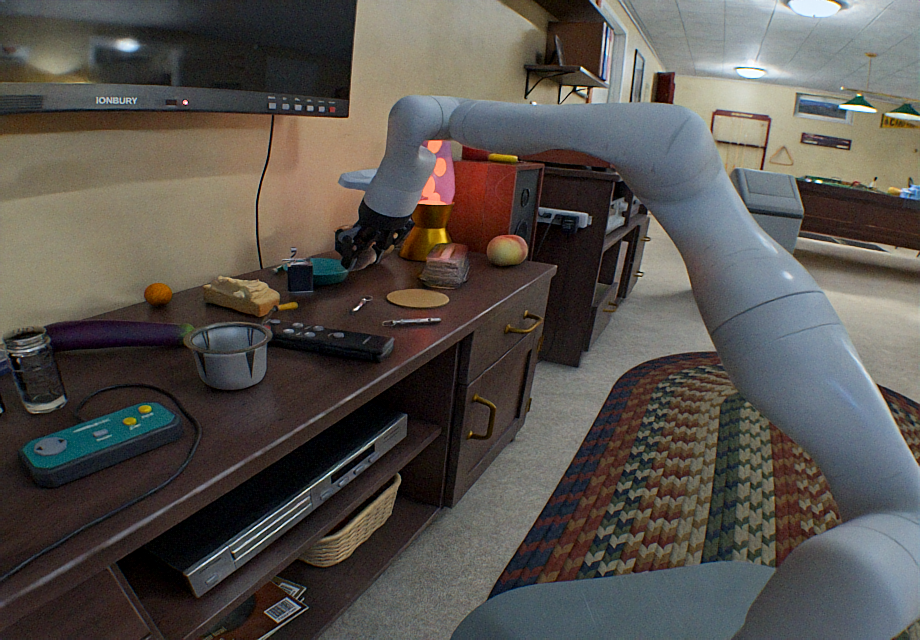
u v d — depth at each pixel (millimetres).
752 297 327
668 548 911
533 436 1339
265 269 976
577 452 1265
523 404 1211
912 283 3505
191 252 904
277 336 629
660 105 415
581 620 480
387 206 725
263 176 936
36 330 417
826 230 3499
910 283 3498
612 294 1938
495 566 873
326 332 646
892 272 3880
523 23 1928
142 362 559
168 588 467
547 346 1803
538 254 1714
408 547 914
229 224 969
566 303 1724
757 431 1362
